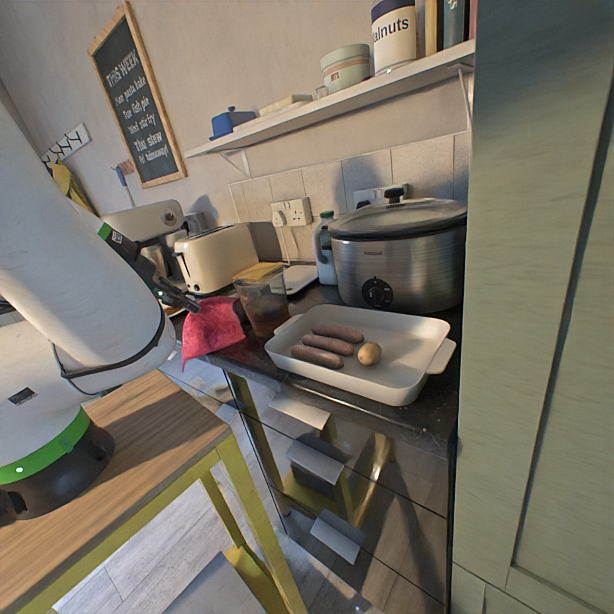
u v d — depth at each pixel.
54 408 0.408
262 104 0.982
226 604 0.812
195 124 1.206
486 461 0.371
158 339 0.418
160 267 1.163
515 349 0.288
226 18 0.921
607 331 0.245
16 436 0.394
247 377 0.626
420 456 0.431
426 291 0.593
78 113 1.729
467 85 0.656
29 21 1.598
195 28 1.004
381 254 0.591
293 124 0.827
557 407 0.297
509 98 0.212
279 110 0.741
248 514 0.584
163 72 1.182
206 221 1.459
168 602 1.057
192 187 1.404
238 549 1.022
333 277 0.879
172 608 0.829
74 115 1.768
